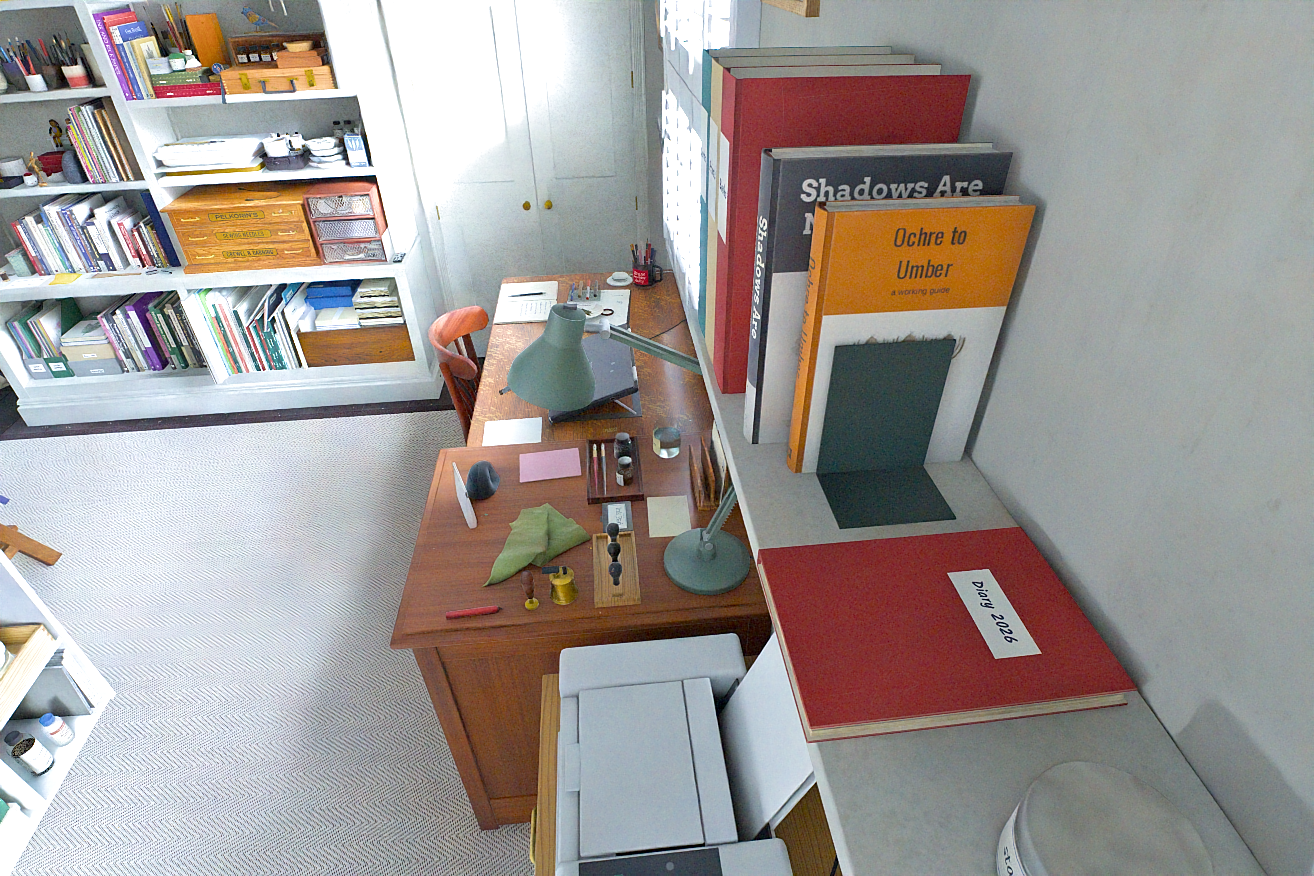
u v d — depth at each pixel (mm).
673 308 2486
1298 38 307
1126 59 414
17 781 1667
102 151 2677
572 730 1040
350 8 2481
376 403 3328
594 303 2491
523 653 1334
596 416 1933
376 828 1734
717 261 698
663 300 2540
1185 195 380
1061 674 432
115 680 2082
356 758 1885
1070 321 487
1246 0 331
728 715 1096
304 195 2781
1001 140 553
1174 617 410
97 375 3186
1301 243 316
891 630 462
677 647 1141
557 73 2914
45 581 2409
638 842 894
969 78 569
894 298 529
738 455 647
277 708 2008
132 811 1761
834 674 435
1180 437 397
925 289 527
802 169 511
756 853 881
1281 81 318
